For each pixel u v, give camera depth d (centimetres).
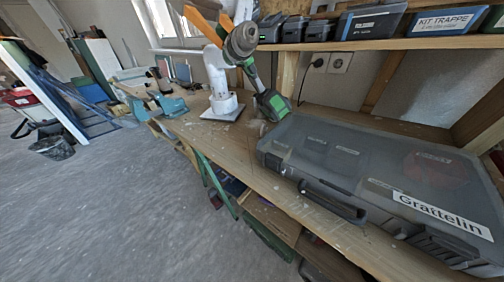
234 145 51.5
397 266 24.1
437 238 20.8
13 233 116.3
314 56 65.3
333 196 30.9
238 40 23.4
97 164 172.9
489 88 45.3
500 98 37.9
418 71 51.8
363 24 41.4
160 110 70.3
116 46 257.2
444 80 49.5
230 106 67.9
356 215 27.6
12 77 447.5
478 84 46.1
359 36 43.1
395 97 58.8
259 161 42.3
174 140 156.8
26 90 223.7
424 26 36.2
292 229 80.5
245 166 43.0
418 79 52.7
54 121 257.8
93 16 248.3
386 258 24.9
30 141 222.8
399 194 25.2
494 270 20.0
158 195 133.4
